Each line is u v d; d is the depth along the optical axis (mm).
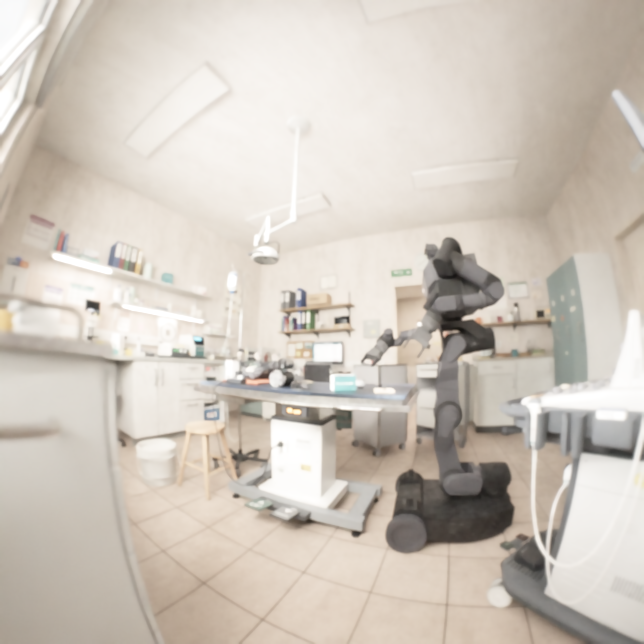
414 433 2978
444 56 1142
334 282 4255
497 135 1738
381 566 840
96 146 1705
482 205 2904
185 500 1313
